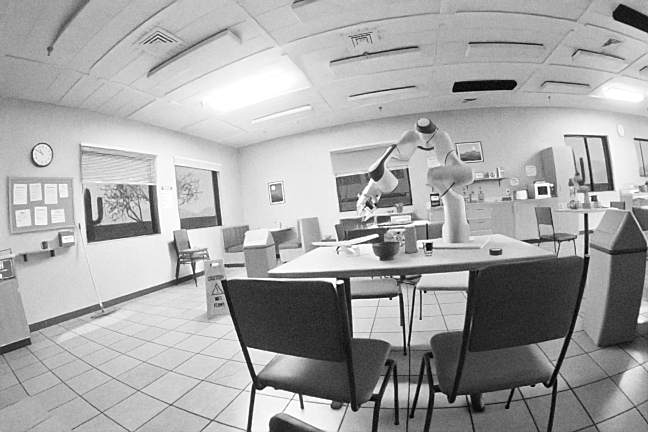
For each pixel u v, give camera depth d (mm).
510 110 4286
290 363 939
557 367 443
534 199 3897
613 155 3021
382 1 1812
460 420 887
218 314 2970
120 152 3864
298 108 4743
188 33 2229
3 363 1482
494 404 893
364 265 1055
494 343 506
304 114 4923
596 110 3079
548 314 435
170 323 2753
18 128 2244
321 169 6299
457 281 1565
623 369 528
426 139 1342
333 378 803
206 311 3113
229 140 6363
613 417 361
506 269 462
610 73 1594
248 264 3851
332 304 598
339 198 6281
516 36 1939
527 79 2915
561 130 3739
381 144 5642
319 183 6358
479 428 791
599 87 2154
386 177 1329
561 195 3607
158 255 4554
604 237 882
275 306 682
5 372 1348
